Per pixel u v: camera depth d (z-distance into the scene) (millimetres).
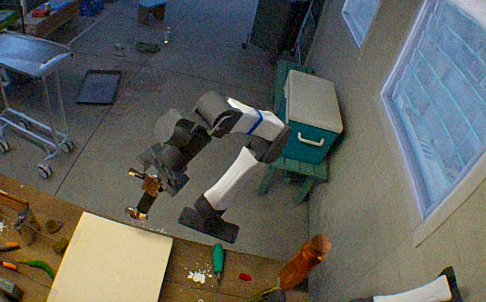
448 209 799
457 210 760
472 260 622
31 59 1425
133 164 2223
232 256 947
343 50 2337
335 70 2472
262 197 2270
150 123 2579
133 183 2101
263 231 2054
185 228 1943
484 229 619
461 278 642
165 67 3257
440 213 834
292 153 1944
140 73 3084
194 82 3155
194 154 653
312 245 736
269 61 3849
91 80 2835
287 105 1904
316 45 3382
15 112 1932
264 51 4034
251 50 3972
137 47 3412
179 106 2824
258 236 2017
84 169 2073
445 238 780
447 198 820
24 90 2514
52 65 1412
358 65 1956
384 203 1247
